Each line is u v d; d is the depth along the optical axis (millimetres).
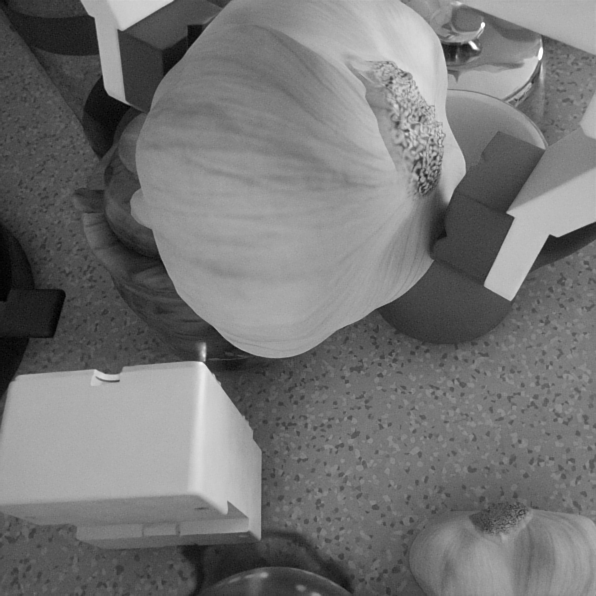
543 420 314
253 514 292
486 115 294
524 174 103
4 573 318
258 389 343
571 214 91
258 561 304
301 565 300
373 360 341
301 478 318
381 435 322
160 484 222
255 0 107
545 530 247
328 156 84
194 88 84
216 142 82
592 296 340
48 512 240
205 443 231
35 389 246
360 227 89
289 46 87
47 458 232
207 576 304
